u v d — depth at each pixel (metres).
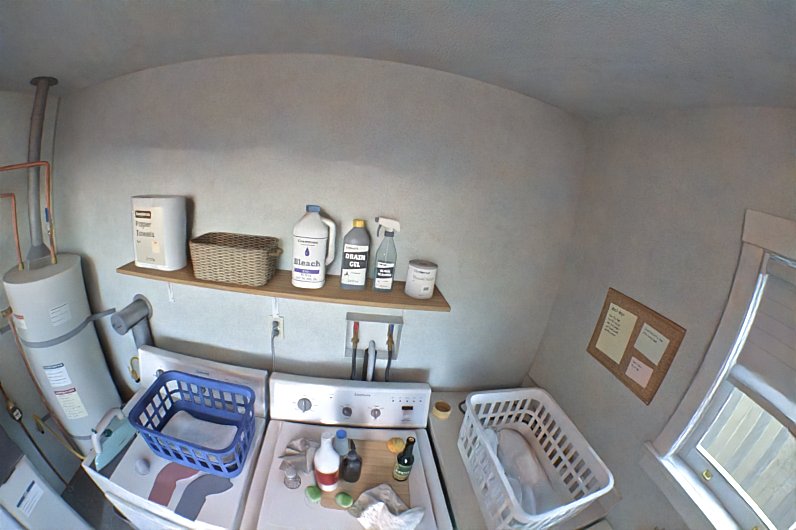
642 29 0.326
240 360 1.219
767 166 0.255
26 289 0.513
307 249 0.925
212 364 1.026
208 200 1.003
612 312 0.896
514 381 1.427
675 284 0.625
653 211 0.733
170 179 0.953
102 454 0.489
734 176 0.383
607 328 0.909
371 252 1.137
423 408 1.115
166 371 0.874
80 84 0.659
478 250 1.181
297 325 1.194
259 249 0.869
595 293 1.021
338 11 0.587
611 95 0.717
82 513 0.500
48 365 0.606
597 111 0.907
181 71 0.823
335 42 0.789
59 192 0.838
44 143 0.677
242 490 0.670
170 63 0.794
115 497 0.450
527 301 1.282
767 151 0.244
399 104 0.984
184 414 0.849
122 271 0.802
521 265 1.224
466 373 1.364
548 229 1.189
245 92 0.901
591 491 0.599
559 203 1.159
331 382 1.094
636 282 0.803
